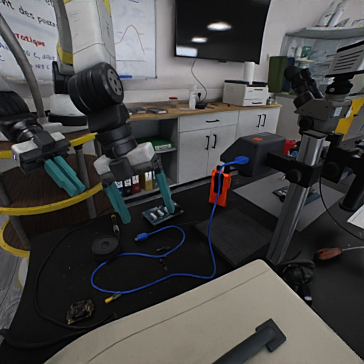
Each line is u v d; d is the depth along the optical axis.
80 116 0.804
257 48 2.346
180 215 0.605
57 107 0.739
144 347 0.173
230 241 0.500
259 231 0.534
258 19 2.184
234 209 0.617
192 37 1.882
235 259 0.452
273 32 2.484
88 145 1.484
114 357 0.168
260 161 0.380
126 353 0.170
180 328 0.189
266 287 0.229
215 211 0.627
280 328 0.190
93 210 0.904
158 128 2.132
